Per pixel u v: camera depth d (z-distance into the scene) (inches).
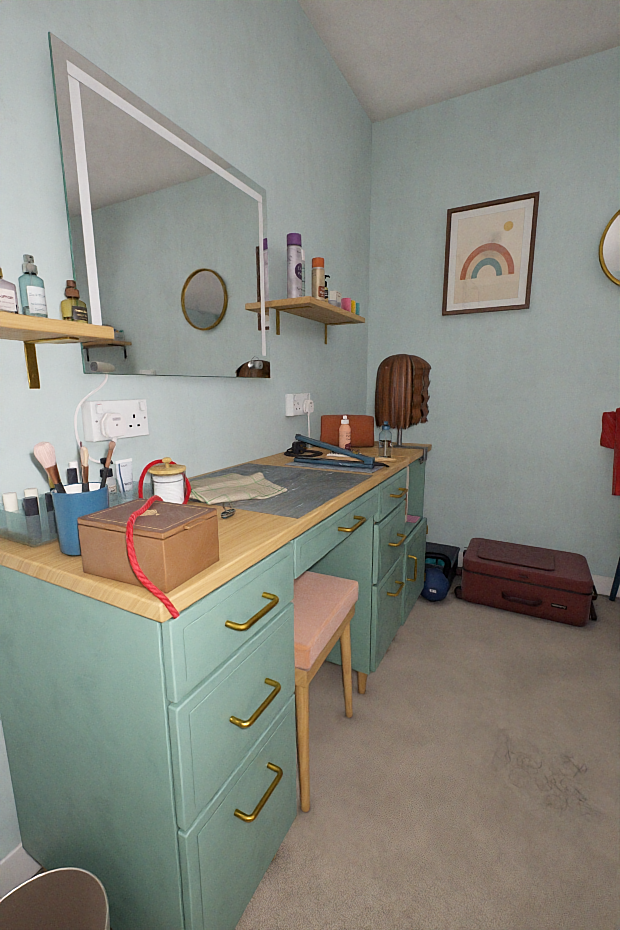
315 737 47.75
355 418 66.83
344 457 55.78
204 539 22.57
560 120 71.11
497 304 79.63
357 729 48.83
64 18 31.30
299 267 56.17
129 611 21.16
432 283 85.00
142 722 22.27
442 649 63.53
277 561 28.55
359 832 37.56
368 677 57.52
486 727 49.00
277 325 59.96
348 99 74.71
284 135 57.98
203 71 43.89
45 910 25.89
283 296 61.16
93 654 23.41
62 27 31.22
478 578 75.32
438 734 48.06
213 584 22.42
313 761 44.70
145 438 41.16
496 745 46.55
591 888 33.29
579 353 75.36
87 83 31.83
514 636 66.70
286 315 62.31
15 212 29.48
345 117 74.24
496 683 56.22
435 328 86.18
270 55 53.72
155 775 22.54
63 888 26.03
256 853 29.21
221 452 51.62
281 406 63.19
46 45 30.36
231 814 25.99
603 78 67.67
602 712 51.14
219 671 23.82
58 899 26.06
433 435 90.03
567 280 74.39
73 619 23.78
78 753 26.15
